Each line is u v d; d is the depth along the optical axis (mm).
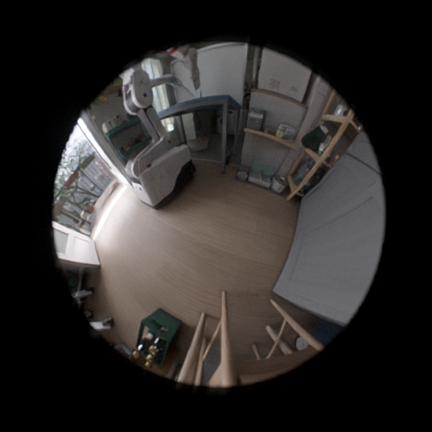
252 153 815
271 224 622
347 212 102
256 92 257
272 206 709
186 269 469
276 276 427
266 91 218
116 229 567
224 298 325
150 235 569
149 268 442
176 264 480
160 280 412
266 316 286
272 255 504
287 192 816
